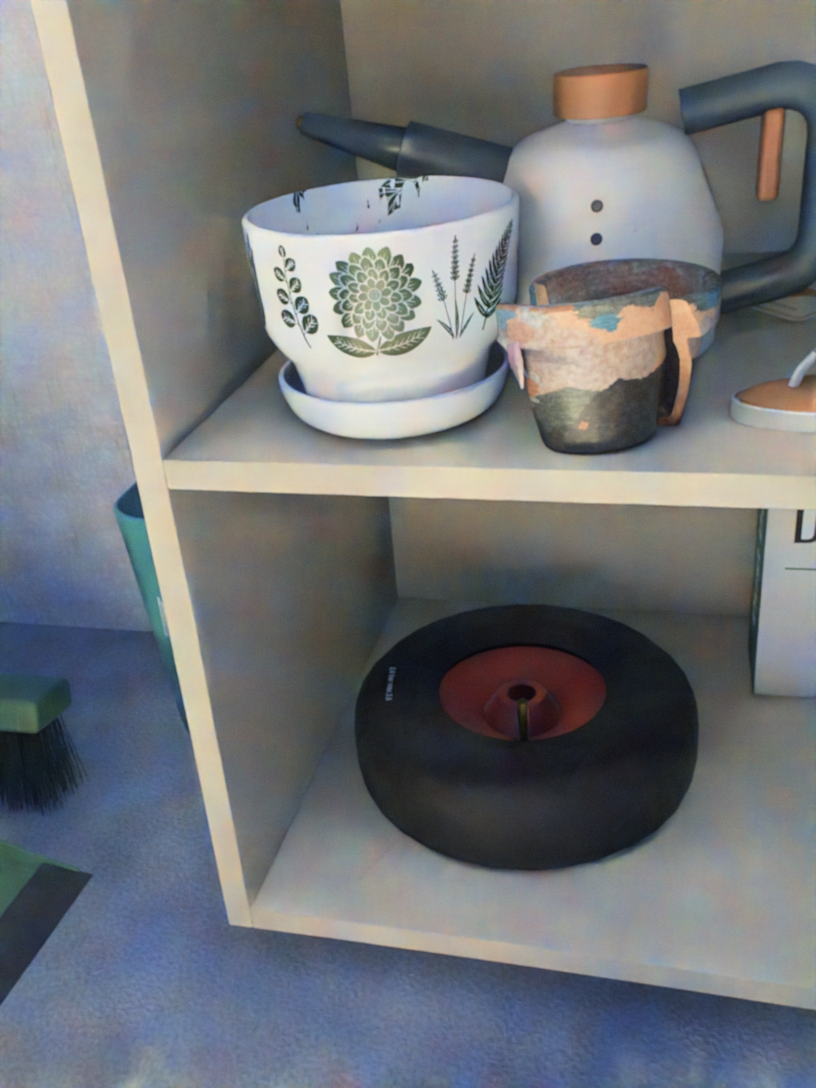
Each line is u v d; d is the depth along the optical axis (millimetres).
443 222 645
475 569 1071
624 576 1035
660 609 1043
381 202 649
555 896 744
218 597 683
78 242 1020
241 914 762
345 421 577
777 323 716
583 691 849
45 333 1074
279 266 546
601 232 607
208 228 649
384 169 913
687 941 704
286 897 764
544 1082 702
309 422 599
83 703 1109
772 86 608
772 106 615
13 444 1145
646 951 699
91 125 524
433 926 730
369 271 527
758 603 891
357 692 968
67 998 791
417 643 885
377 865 783
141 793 979
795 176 841
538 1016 744
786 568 860
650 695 799
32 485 1164
